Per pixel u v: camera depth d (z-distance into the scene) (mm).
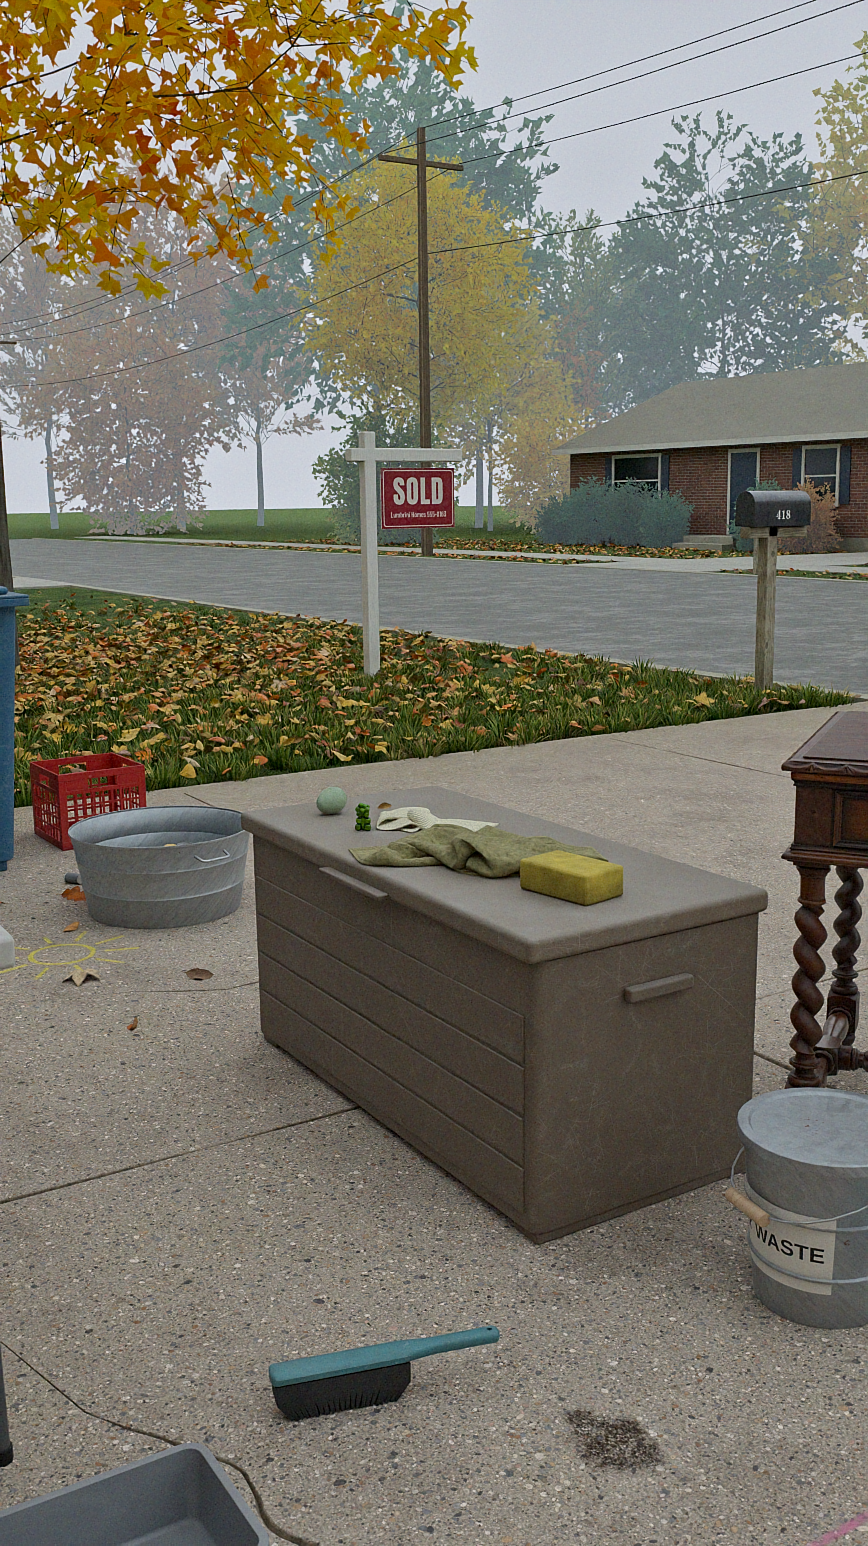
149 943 3914
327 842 2802
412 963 2521
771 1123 2107
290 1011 3017
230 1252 2285
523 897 2395
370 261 38369
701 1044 2413
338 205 9716
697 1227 2343
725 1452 1781
